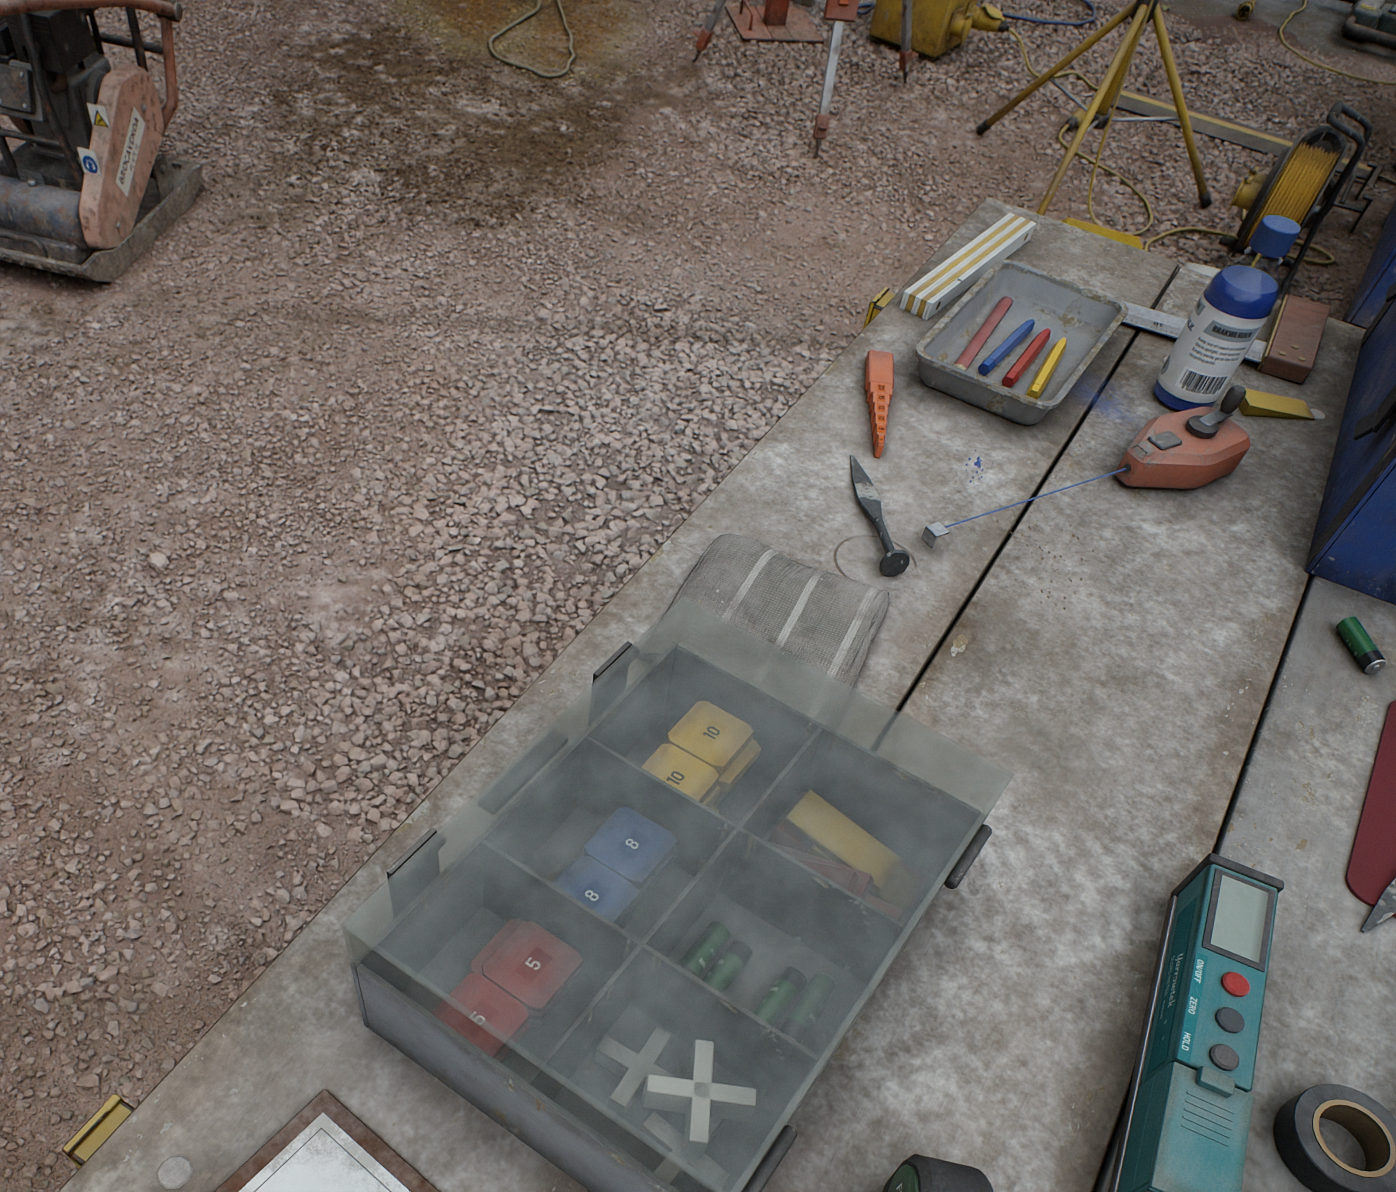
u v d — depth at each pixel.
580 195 2.782
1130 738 0.745
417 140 2.889
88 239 2.342
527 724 0.712
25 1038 1.404
